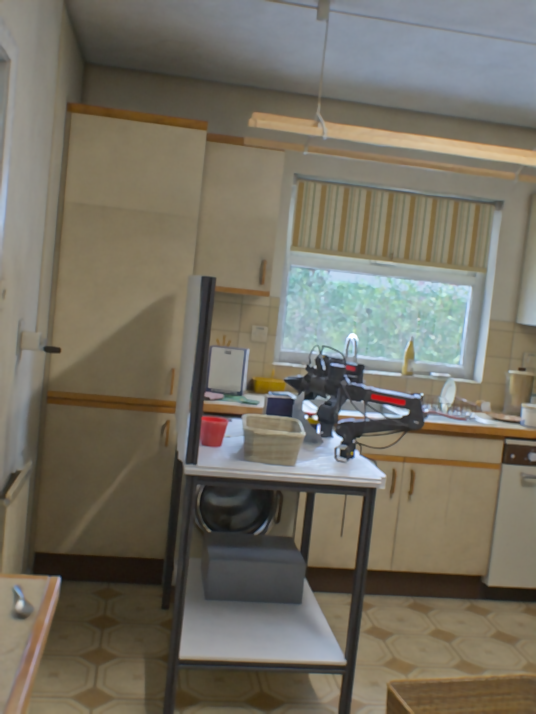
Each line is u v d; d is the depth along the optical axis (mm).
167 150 3509
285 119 2745
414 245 4353
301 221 4249
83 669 2879
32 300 2966
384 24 2969
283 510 3759
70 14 3242
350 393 2878
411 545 3852
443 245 4377
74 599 3481
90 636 3145
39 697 2661
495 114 4132
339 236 4287
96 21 3297
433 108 4144
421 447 3812
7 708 966
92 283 3515
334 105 4178
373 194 4298
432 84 3700
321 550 3787
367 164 4233
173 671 2594
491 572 3905
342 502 3780
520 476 3880
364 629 3490
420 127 4257
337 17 2947
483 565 3917
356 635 2662
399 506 3824
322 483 2587
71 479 3582
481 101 3906
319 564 3792
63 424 3554
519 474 3878
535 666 3301
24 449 3128
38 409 3446
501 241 4383
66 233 3479
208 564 3053
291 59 3541
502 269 4399
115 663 2948
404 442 3797
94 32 3452
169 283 3565
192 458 2529
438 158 4287
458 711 2625
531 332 4451
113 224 3505
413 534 3848
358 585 2647
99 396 3564
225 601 3064
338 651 2735
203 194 3805
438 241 4371
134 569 3723
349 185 4281
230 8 2973
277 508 3706
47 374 3527
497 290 4406
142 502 3639
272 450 2647
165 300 3569
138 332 3565
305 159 4182
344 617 3598
